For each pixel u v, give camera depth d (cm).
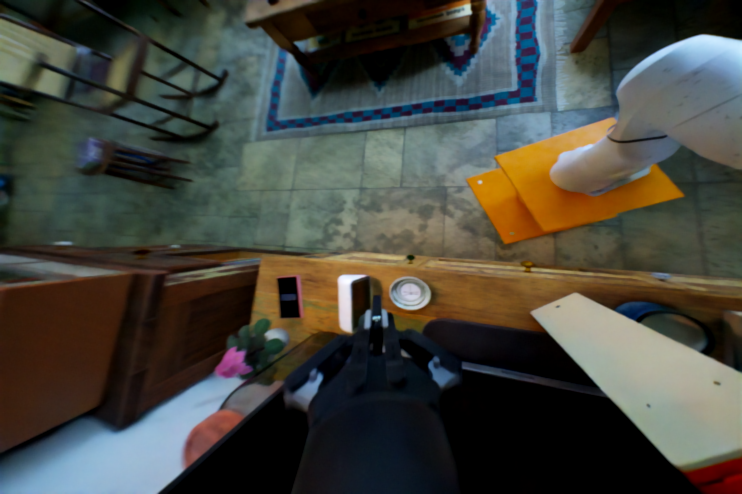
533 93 100.9
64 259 55.8
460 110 109.3
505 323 44.1
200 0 178.1
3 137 248.2
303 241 123.3
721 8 86.7
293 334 56.7
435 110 112.8
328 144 128.8
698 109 26.3
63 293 36.4
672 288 41.9
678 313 31.7
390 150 117.1
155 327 45.2
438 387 13.6
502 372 37.1
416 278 48.1
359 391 13.2
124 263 55.3
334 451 8.7
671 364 20.7
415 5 87.0
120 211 174.5
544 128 97.8
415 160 112.3
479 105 106.9
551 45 102.0
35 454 37.5
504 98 104.2
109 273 42.5
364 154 121.3
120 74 123.1
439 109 112.4
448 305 47.5
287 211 129.5
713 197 78.7
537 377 36.2
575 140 61.2
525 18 107.4
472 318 45.9
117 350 43.7
